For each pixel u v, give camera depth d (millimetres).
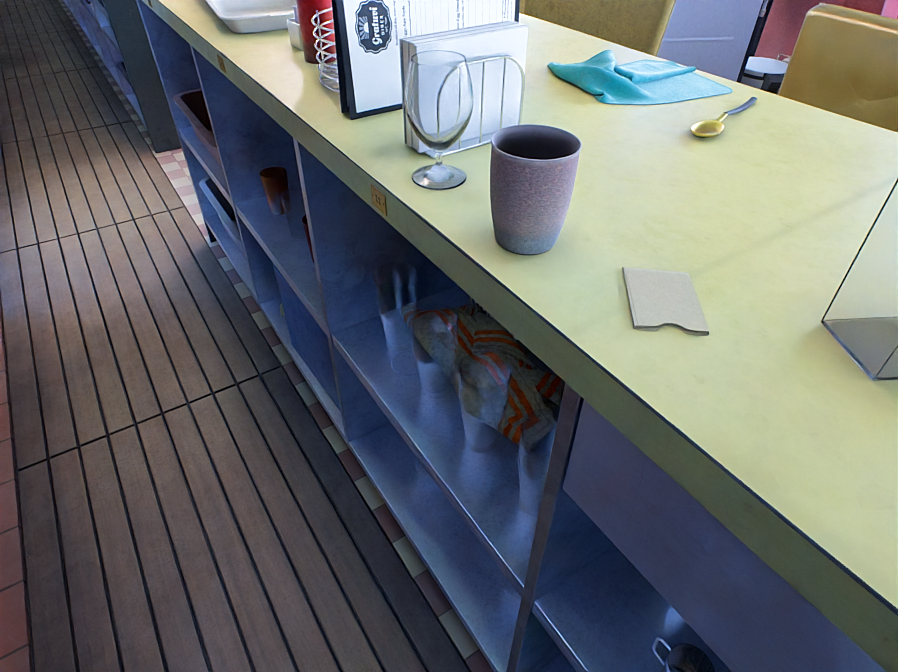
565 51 1080
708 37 2271
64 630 1166
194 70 1892
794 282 517
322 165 939
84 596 1218
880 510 341
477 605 1093
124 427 1568
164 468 1467
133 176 2724
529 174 479
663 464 410
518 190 492
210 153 1790
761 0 2206
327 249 1038
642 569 503
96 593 1223
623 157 717
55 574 1254
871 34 1102
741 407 401
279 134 1522
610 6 1555
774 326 469
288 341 1658
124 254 2214
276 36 1137
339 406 1439
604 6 1563
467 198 628
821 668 369
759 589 390
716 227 589
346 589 1238
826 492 349
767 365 434
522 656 889
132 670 1112
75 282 2071
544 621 750
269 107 912
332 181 966
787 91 1274
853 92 1145
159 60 1821
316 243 1018
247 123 1459
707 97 894
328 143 746
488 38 676
